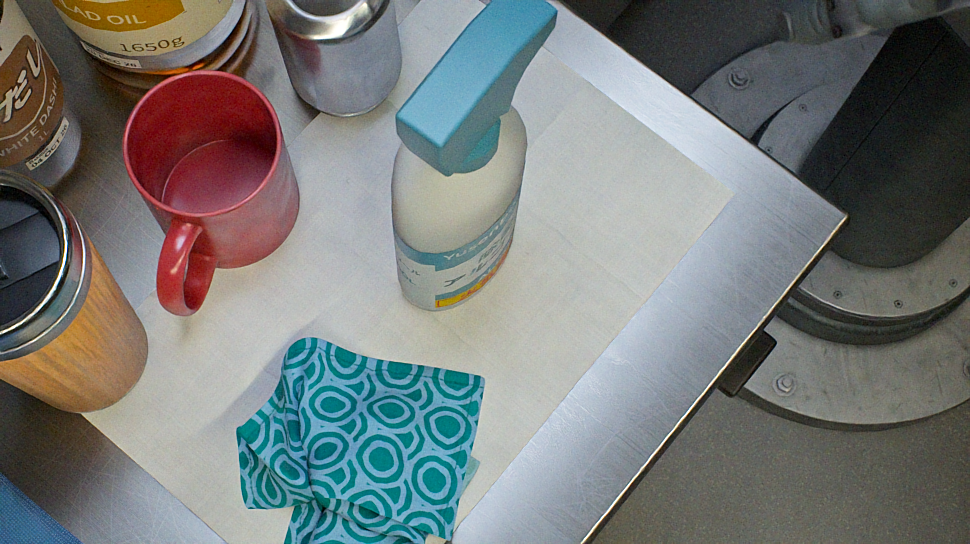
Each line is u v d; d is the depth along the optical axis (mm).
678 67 1794
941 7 388
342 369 810
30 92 745
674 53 1799
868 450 1666
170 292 754
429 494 780
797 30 431
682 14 1813
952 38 1139
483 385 814
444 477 788
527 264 835
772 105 1731
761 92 1735
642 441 809
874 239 1500
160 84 757
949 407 1634
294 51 773
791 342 1652
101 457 802
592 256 836
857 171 1412
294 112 860
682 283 834
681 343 824
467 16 877
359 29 754
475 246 718
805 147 1616
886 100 1293
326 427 786
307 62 779
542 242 839
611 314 828
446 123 583
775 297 832
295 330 822
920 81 1216
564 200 846
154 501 796
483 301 828
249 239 791
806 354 1648
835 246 1568
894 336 1619
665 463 1659
